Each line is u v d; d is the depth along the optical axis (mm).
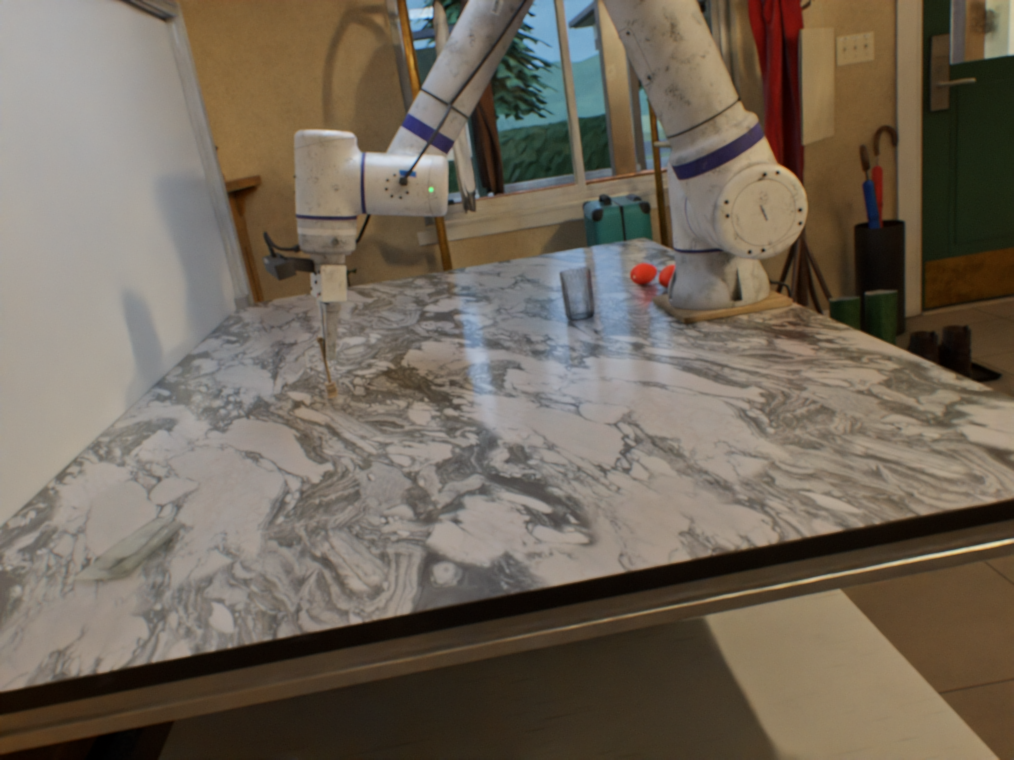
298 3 3120
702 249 1526
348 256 3414
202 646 727
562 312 1763
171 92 2165
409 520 907
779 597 779
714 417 1062
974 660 1544
